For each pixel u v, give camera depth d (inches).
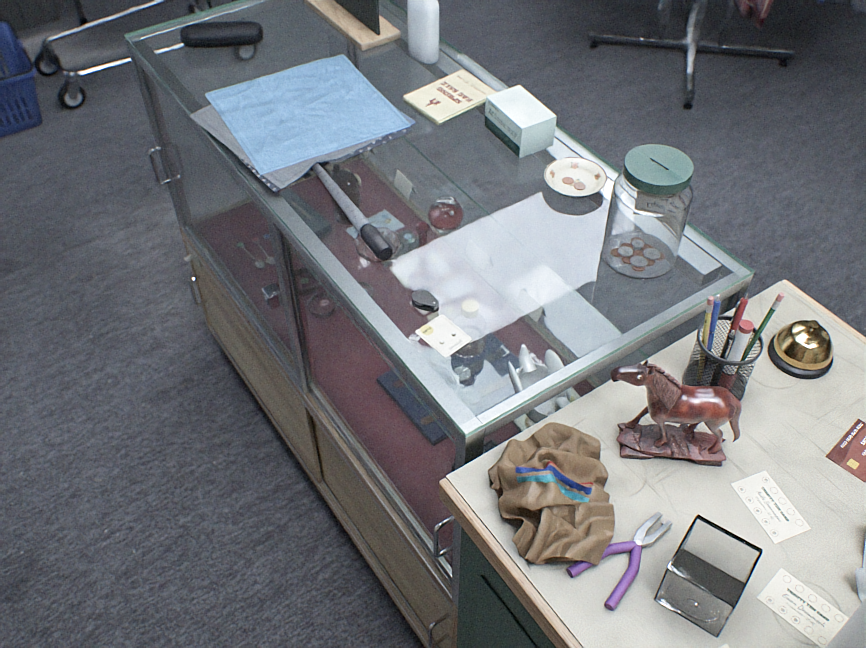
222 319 85.04
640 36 136.93
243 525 81.22
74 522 81.51
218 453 86.70
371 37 66.49
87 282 103.29
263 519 81.64
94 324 98.67
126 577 77.73
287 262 58.64
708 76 133.33
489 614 45.68
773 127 124.15
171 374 93.64
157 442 87.63
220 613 75.41
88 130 124.35
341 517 76.95
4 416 89.92
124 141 122.50
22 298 101.53
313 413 68.16
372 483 63.27
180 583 77.32
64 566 78.47
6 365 94.60
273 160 56.77
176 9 148.31
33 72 118.62
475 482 42.12
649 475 42.35
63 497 83.34
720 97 129.41
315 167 55.77
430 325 46.95
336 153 57.31
